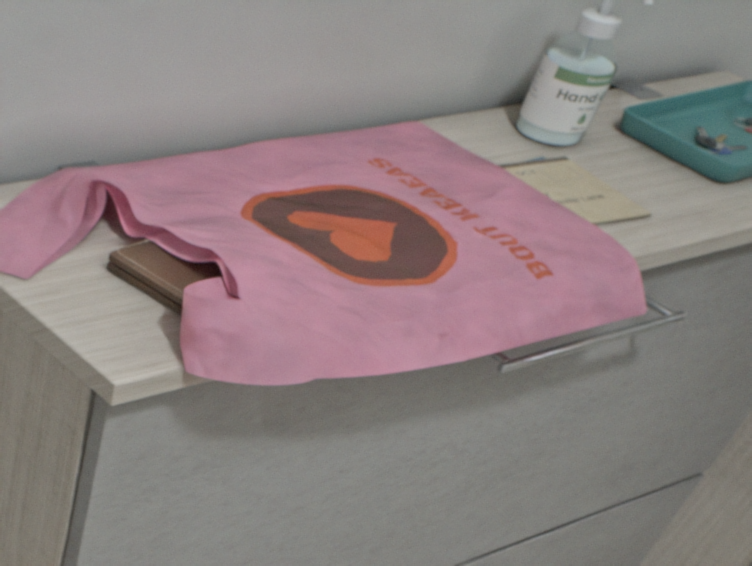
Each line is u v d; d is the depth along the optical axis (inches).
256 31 41.91
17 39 37.44
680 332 51.49
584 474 57.38
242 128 44.80
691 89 55.01
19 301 36.21
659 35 53.45
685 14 53.33
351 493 46.99
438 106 49.41
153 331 36.21
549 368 47.82
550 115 47.91
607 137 50.29
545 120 48.10
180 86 41.94
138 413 36.49
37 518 41.33
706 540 70.95
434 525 52.99
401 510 50.28
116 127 41.80
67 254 38.27
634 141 50.42
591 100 47.50
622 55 53.13
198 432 38.80
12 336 37.75
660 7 52.11
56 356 35.87
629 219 45.73
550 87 47.29
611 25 45.78
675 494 65.80
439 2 45.32
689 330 51.79
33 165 41.17
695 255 46.15
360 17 43.86
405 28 45.38
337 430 43.06
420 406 44.82
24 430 39.56
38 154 40.94
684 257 45.82
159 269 37.29
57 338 35.44
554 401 50.16
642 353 51.09
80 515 39.30
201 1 39.88
